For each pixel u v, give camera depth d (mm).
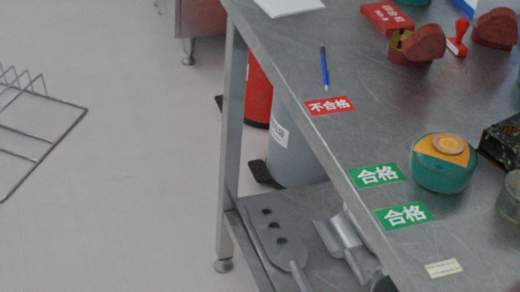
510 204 1017
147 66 2700
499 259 976
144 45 2806
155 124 2447
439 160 1045
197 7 2571
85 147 2333
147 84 2614
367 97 1236
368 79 1277
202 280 1961
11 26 2852
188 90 2604
